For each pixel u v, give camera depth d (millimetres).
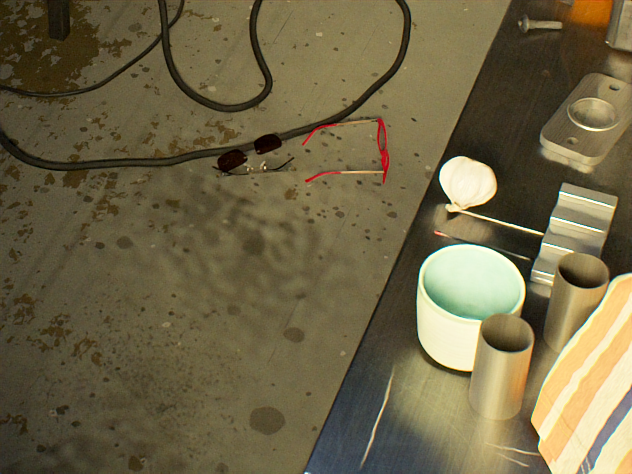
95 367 2524
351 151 2885
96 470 2383
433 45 3103
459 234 1541
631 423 1357
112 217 2764
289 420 2449
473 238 1538
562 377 1378
